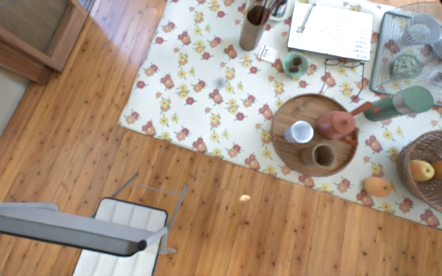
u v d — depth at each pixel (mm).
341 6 657
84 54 1395
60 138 1289
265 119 597
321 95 588
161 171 1256
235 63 629
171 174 1253
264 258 1171
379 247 1189
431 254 1185
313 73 624
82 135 1293
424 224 550
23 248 1176
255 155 577
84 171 1253
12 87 1267
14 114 1315
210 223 1203
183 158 1271
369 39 623
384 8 661
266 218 1210
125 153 1274
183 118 596
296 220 1209
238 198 1230
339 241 1191
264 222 1206
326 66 628
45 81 1341
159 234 503
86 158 1269
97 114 1319
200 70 624
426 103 481
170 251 834
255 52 636
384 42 623
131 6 1465
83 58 1389
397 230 1206
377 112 557
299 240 1190
